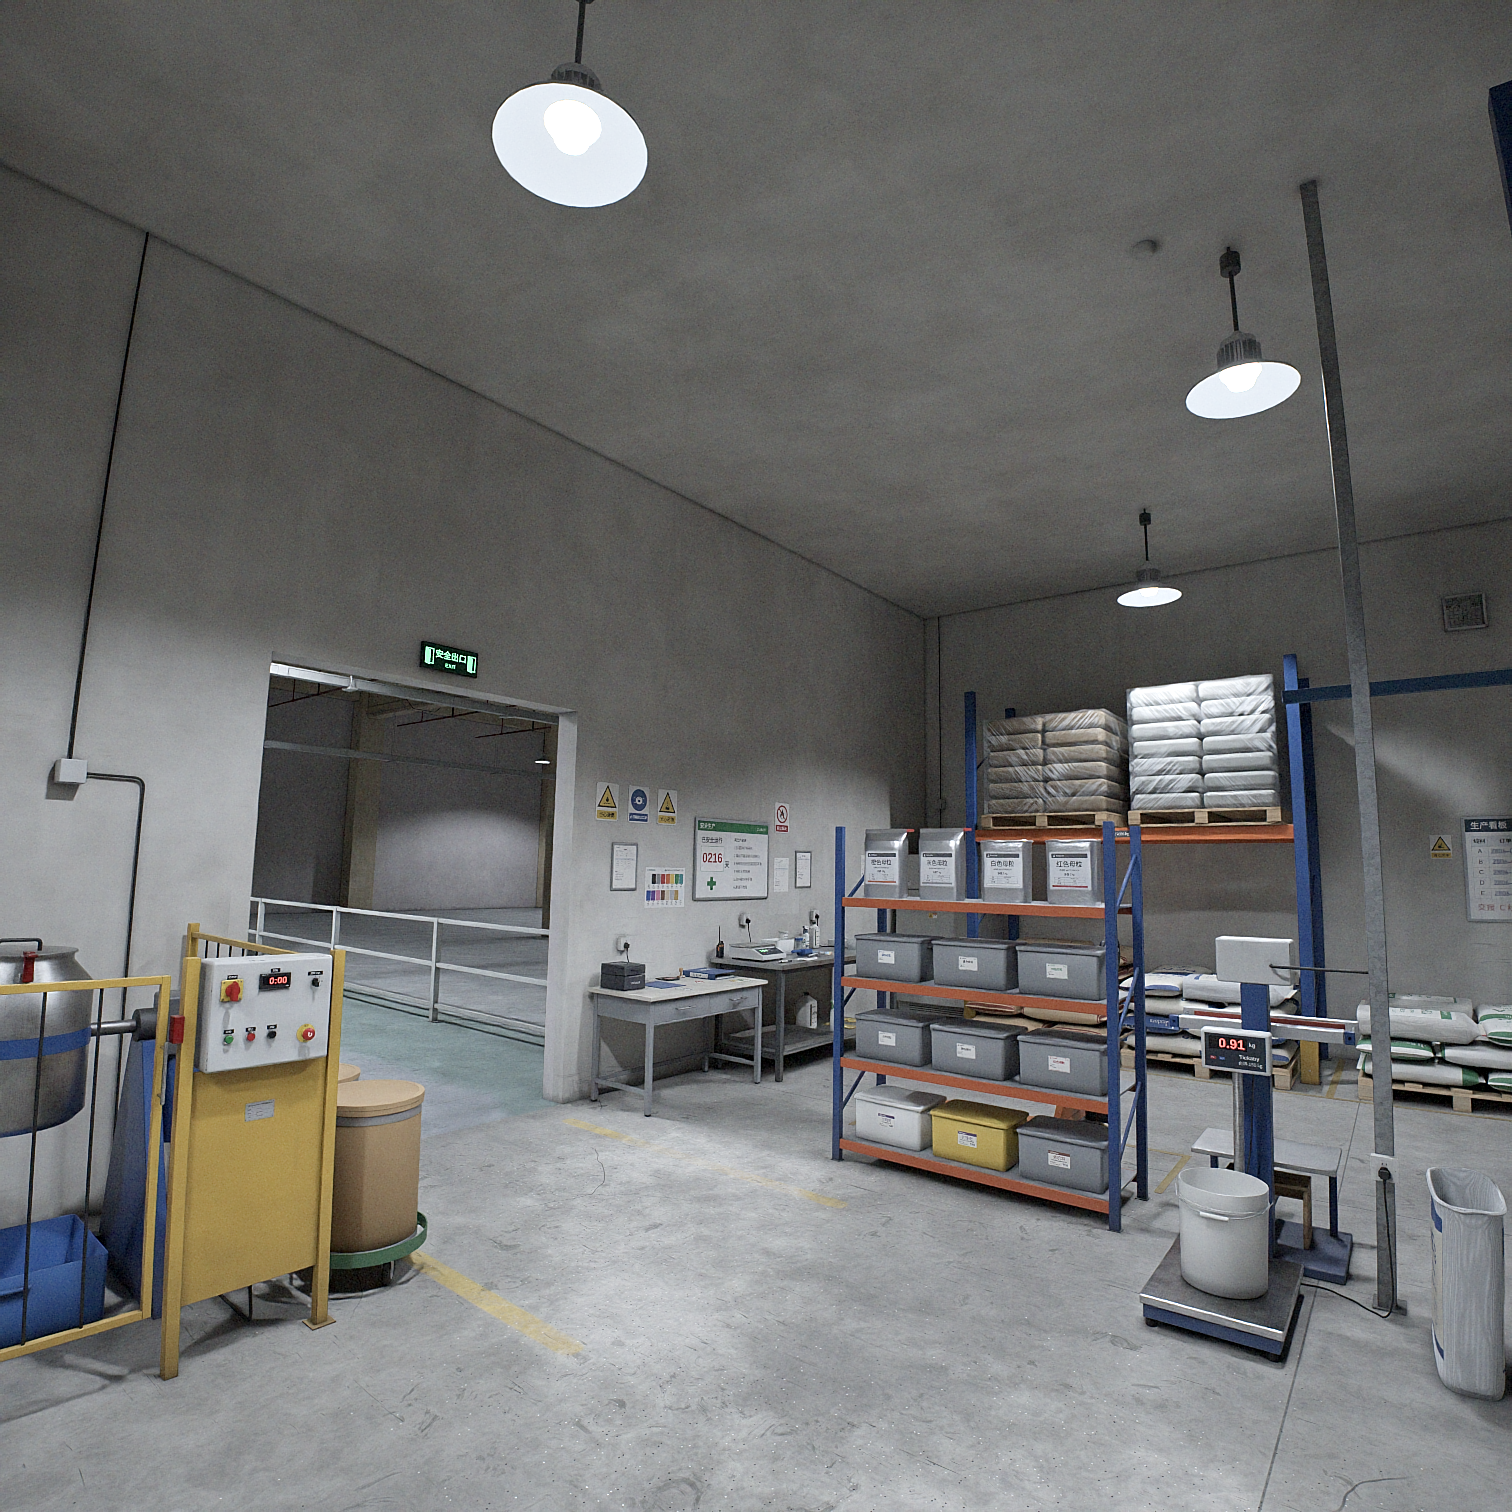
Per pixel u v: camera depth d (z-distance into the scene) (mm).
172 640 3850
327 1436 2164
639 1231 3554
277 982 2659
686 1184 4107
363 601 4605
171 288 3900
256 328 4213
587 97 2418
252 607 4142
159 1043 2431
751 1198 3946
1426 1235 3471
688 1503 1981
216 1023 2516
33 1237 2852
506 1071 6252
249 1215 2590
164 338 3871
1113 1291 3061
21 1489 1866
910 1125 4326
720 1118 5216
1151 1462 2124
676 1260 3293
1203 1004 6409
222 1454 2061
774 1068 6554
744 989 6022
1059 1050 3906
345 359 4587
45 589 3466
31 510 3437
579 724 5765
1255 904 7511
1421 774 6837
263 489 4211
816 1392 2446
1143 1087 4009
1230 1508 1945
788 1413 2344
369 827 23891
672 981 6013
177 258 3924
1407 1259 3254
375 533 4681
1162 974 6978
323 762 23476
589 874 5751
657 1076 6125
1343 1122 5146
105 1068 3527
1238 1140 3221
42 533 3465
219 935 3932
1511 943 6341
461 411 5165
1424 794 6809
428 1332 2707
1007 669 9249
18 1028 2554
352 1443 2143
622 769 6051
